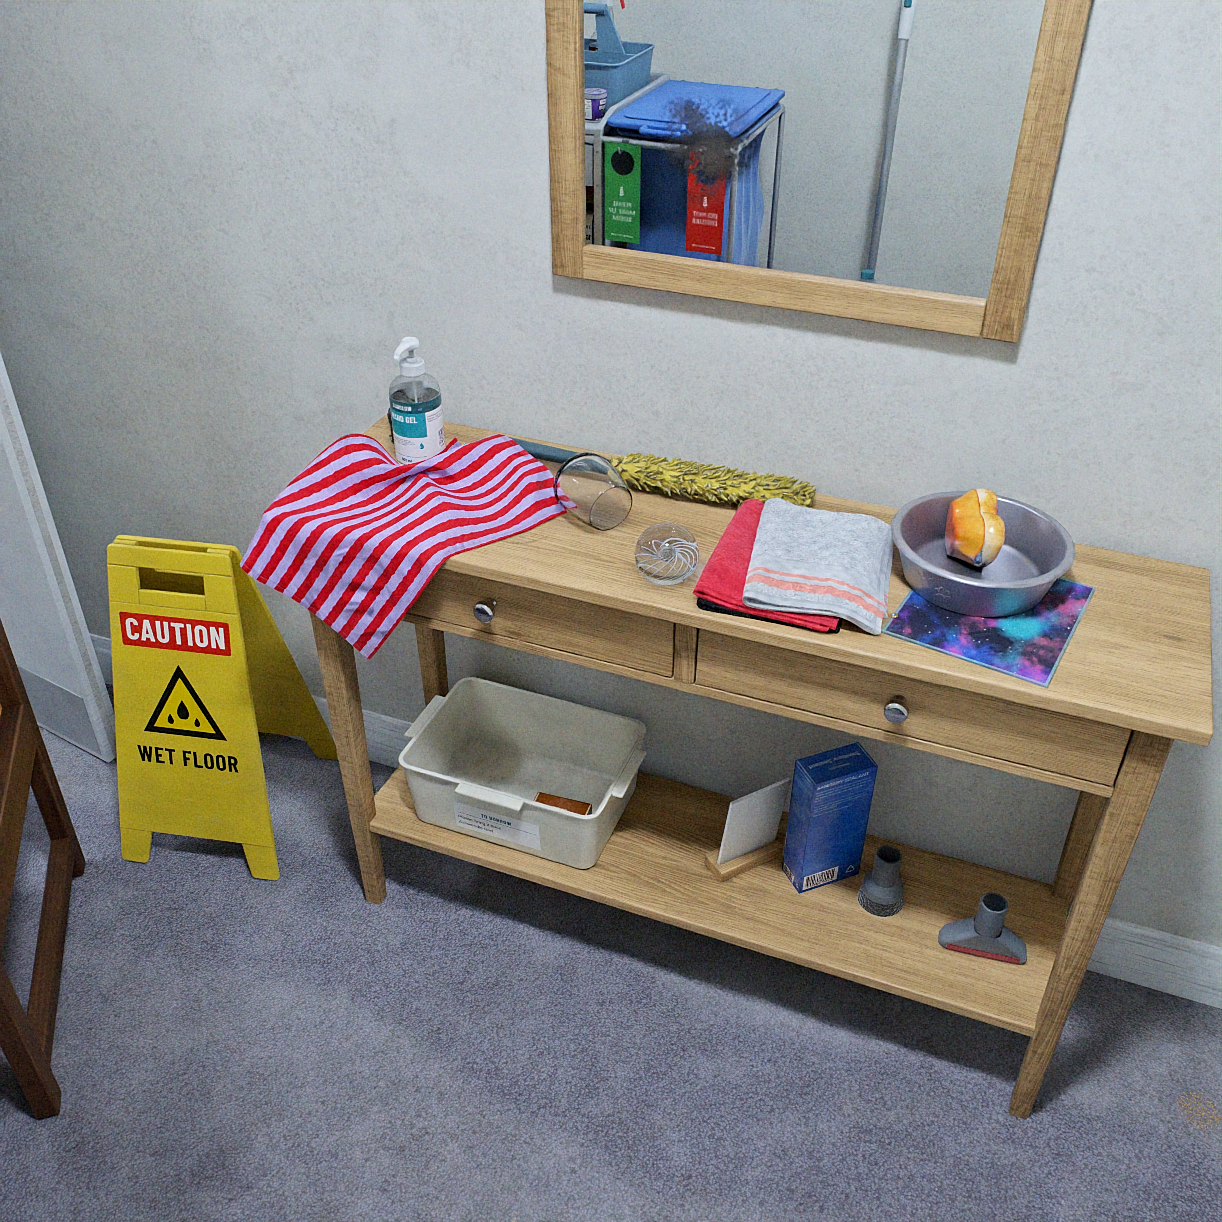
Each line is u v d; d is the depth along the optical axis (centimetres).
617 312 166.1
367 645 168.0
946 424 157.4
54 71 178.5
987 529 146.3
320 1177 169.4
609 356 170.4
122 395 210.5
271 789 232.3
